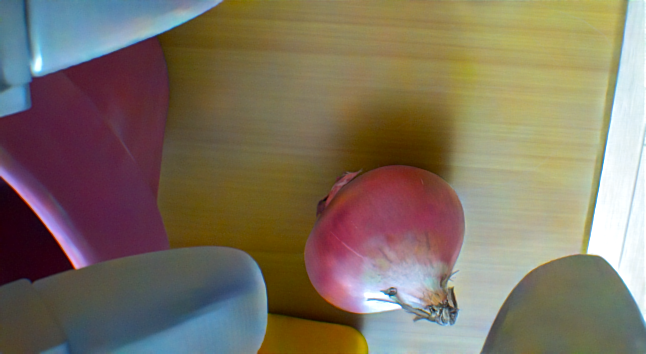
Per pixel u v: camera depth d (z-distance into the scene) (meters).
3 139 0.194
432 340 0.377
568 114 0.327
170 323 0.123
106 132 0.224
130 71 0.276
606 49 0.315
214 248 0.136
